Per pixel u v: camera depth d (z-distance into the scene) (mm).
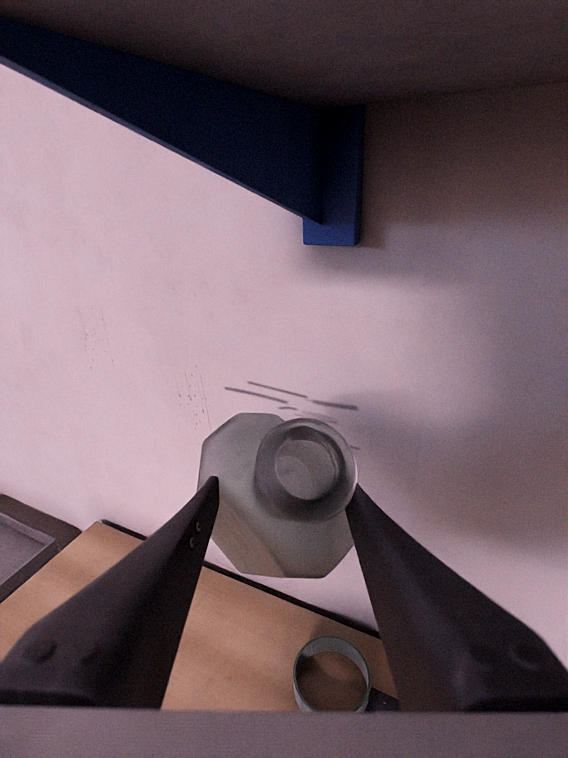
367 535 107
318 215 244
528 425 261
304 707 336
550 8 92
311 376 319
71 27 90
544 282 226
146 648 68
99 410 463
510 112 202
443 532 325
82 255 374
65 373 462
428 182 230
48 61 91
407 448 308
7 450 612
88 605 69
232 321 330
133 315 376
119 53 107
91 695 53
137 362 401
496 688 53
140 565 83
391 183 239
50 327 439
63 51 94
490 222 225
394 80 160
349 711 344
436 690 59
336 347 299
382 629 90
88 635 62
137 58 112
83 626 64
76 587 463
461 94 208
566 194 206
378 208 247
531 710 53
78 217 357
